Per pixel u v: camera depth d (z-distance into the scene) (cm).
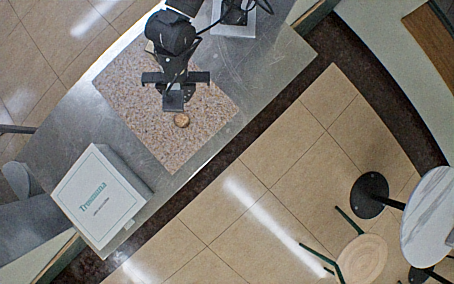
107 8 168.7
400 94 164.4
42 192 132.3
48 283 146.7
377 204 161.3
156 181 70.0
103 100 70.8
